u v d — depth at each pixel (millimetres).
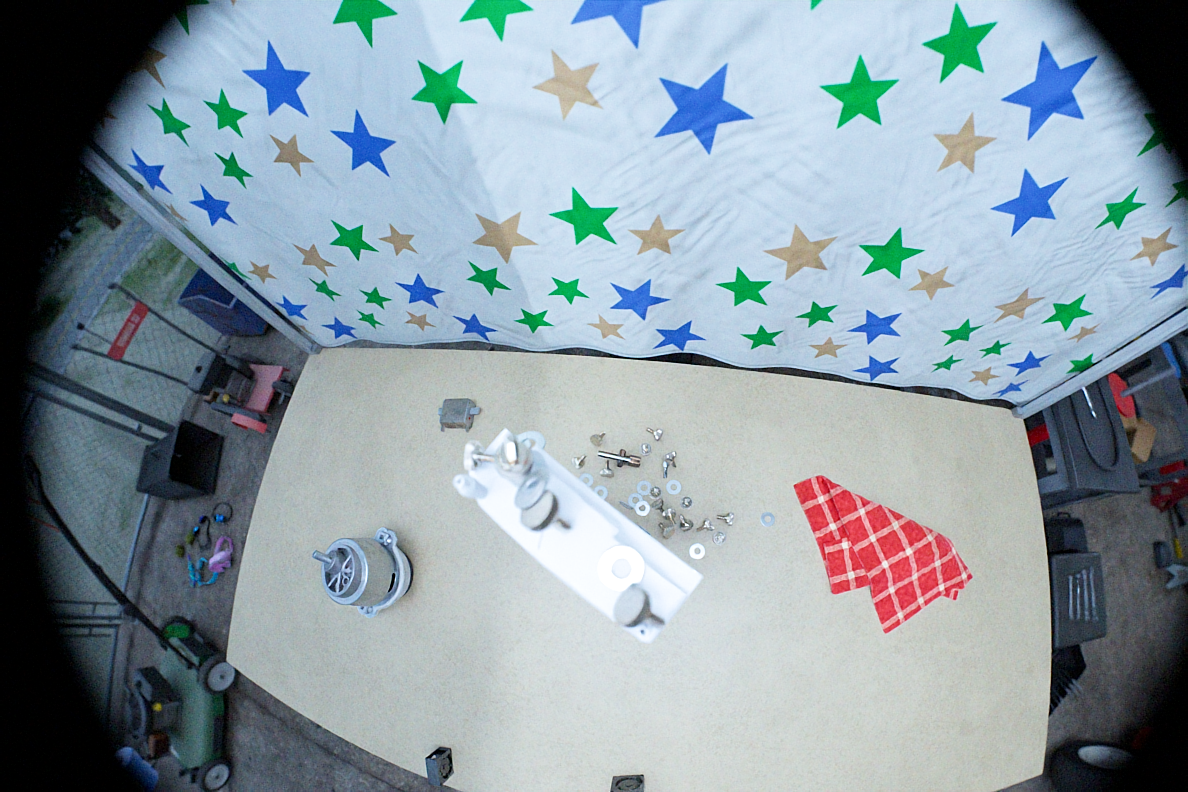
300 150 262
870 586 461
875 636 431
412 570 499
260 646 441
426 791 850
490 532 524
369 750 385
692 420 577
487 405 605
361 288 500
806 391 586
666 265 426
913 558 447
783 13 158
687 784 371
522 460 171
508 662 451
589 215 364
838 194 286
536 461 182
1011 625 398
